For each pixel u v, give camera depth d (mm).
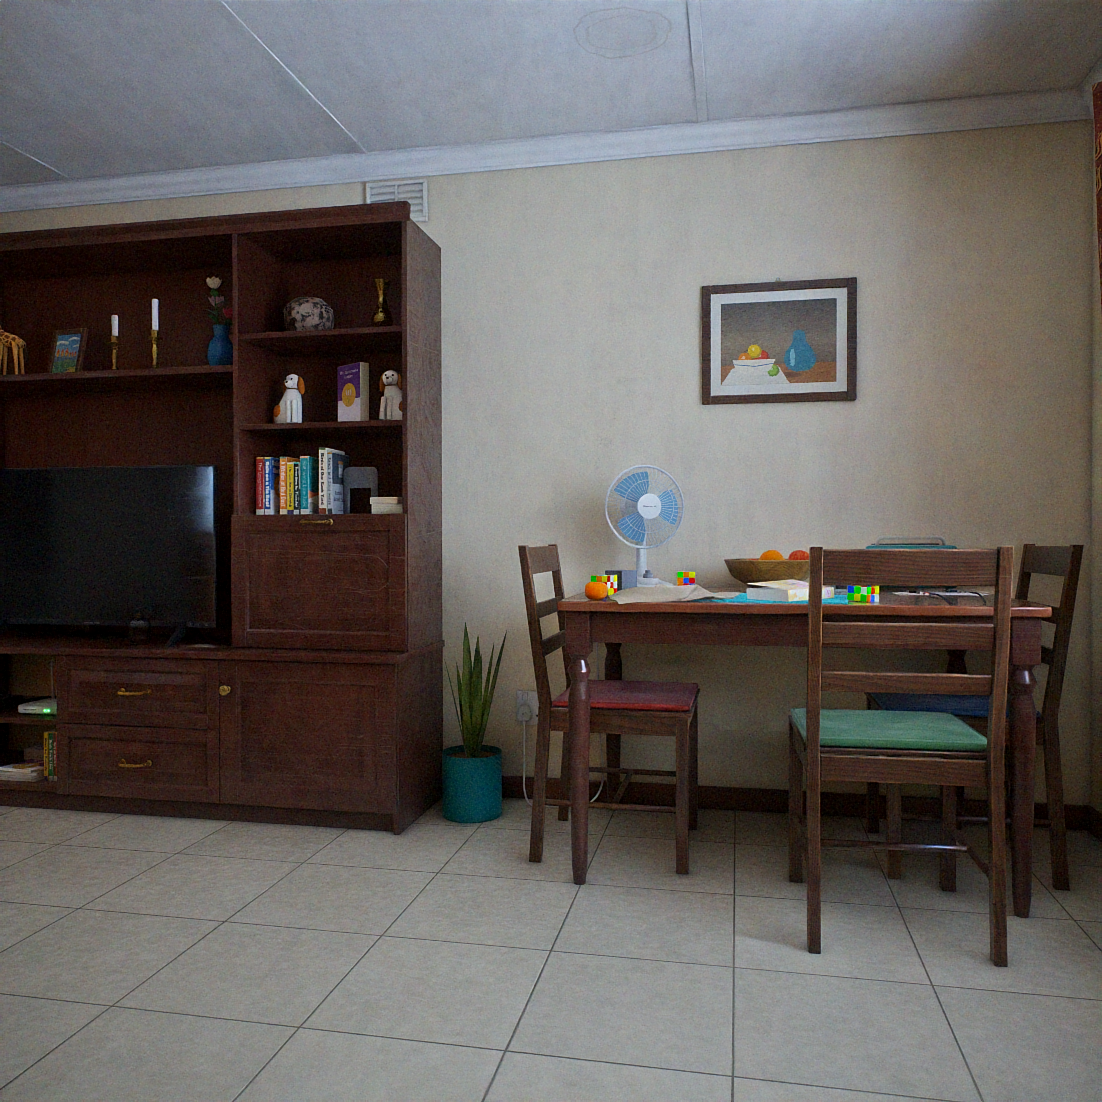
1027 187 2859
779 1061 1585
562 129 3050
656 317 3094
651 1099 1479
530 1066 1572
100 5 2336
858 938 2071
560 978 1886
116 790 2970
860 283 2961
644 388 3105
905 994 1817
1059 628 2345
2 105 2873
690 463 3077
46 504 3211
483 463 3221
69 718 3002
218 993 1827
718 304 3042
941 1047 1628
